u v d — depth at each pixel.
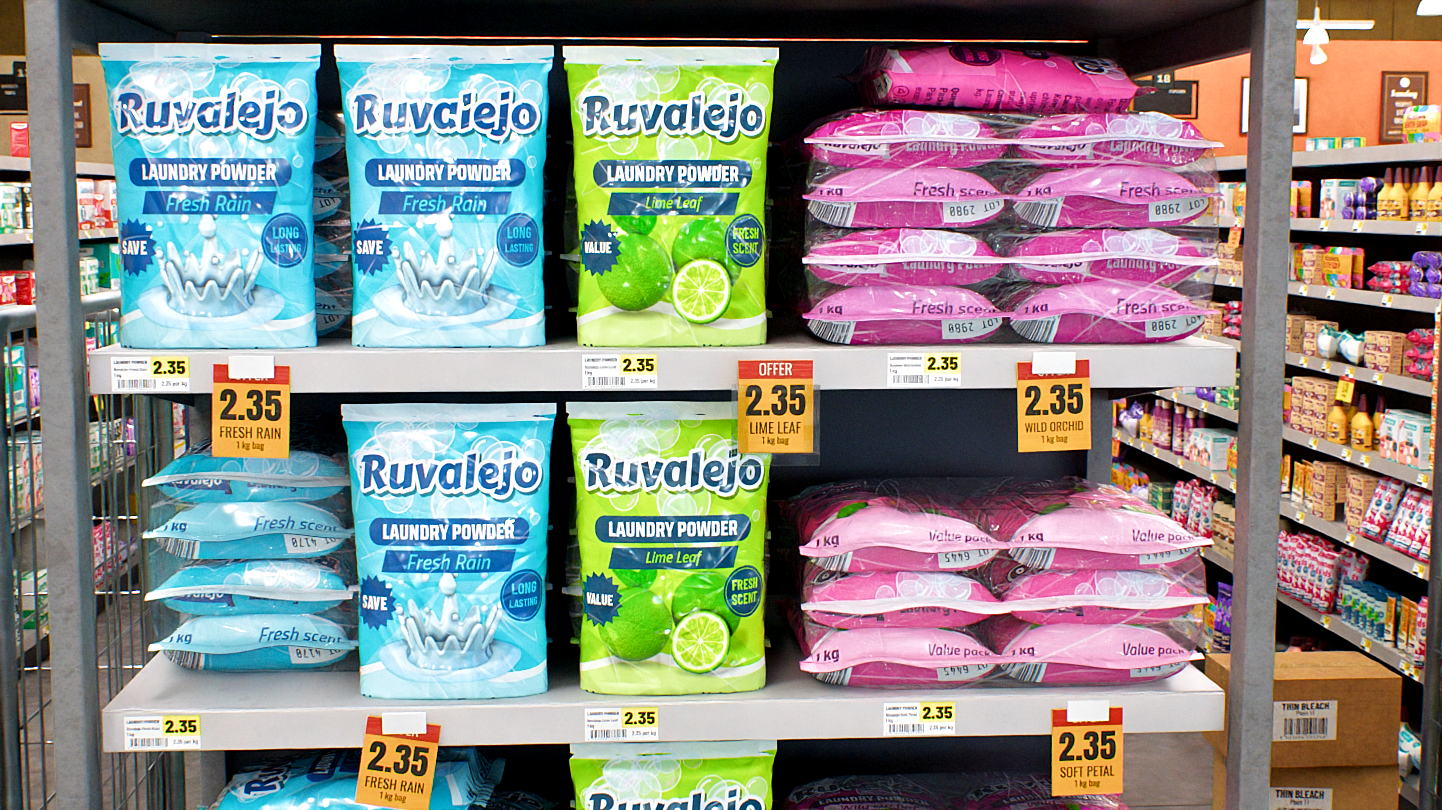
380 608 1.653
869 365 1.630
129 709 1.628
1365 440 5.511
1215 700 1.686
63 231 1.545
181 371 1.590
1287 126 1.605
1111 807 1.842
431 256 1.613
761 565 1.688
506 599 1.651
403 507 1.642
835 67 2.046
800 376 1.600
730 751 1.712
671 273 1.628
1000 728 1.676
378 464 1.646
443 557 1.645
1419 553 5.097
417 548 1.642
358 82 1.614
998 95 1.672
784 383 1.599
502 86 1.619
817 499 1.808
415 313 1.622
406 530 1.642
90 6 1.636
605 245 1.629
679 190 1.625
